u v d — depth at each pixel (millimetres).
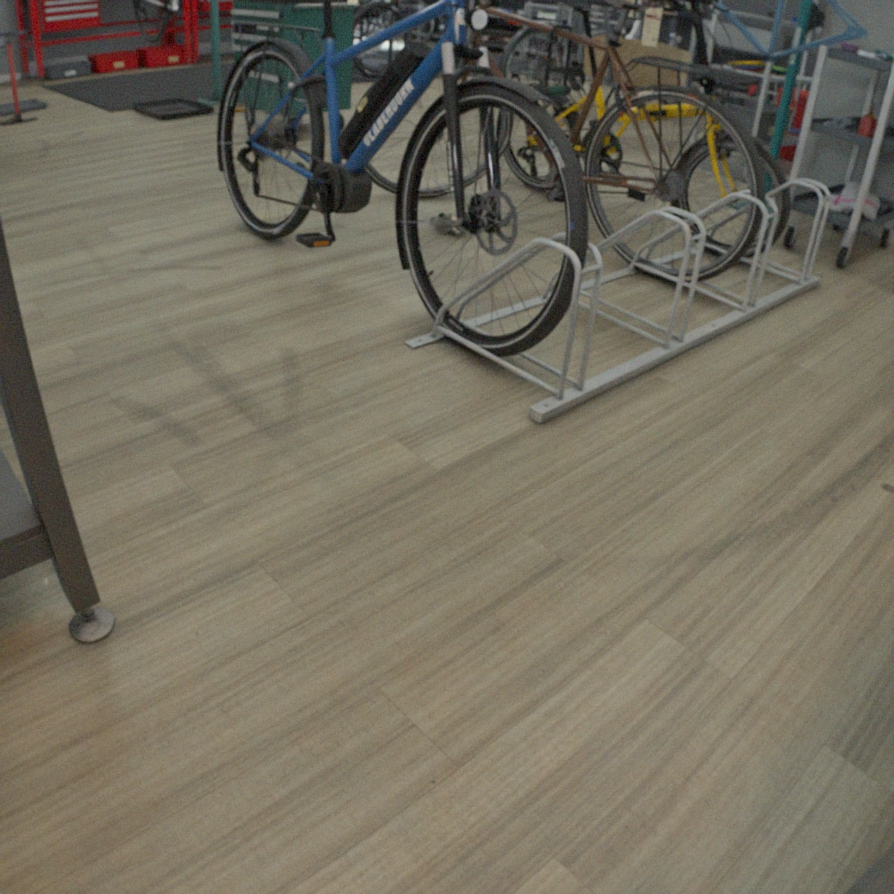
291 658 1164
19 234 2709
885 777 1013
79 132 4294
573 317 1702
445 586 1323
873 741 1070
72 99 5367
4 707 1020
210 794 951
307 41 3893
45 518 990
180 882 841
